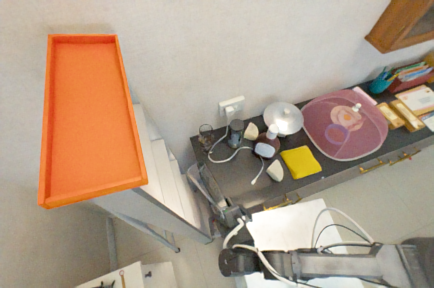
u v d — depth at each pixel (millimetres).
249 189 935
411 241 1524
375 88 1187
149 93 737
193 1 532
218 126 1095
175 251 1541
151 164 560
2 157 744
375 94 1205
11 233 801
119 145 349
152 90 730
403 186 1801
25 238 854
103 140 347
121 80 431
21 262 804
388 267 400
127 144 353
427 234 1612
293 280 415
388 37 819
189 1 529
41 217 974
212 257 1546
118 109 389
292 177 961
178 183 1046
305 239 803
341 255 426
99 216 1513
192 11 552
